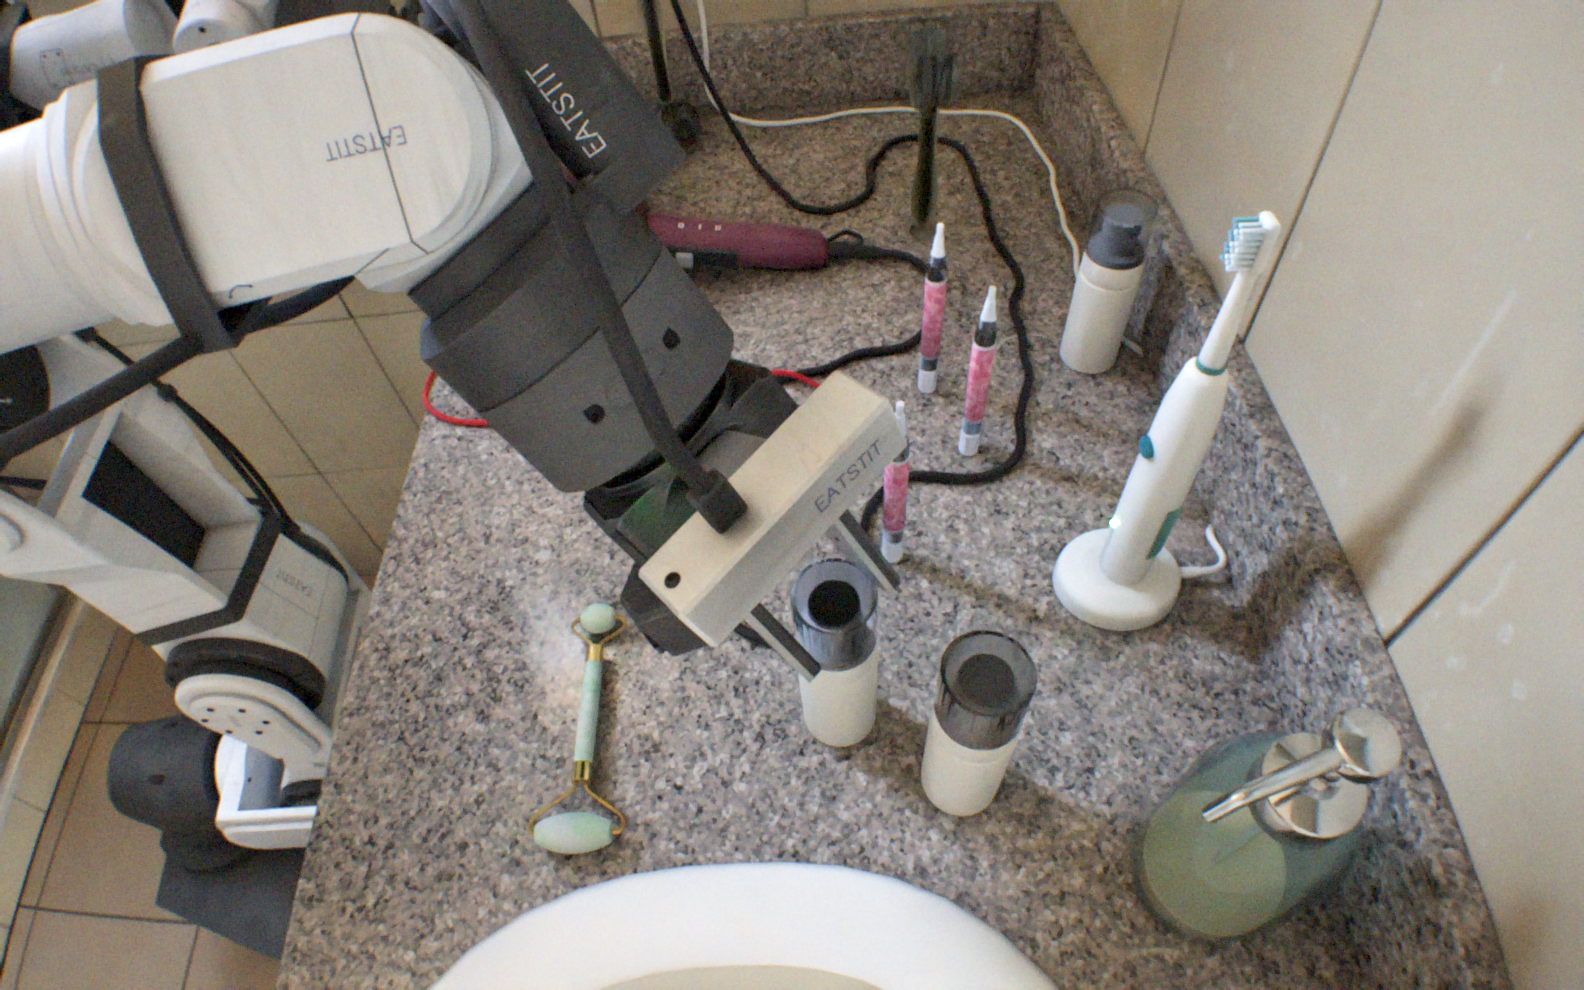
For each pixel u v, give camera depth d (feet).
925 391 1.999
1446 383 1.079
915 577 1.708
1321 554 1.348
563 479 0.962
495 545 1.840
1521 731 0.959
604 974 1.285
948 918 1.297
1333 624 1.287
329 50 0.663
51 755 4.448
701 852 1.421
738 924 1.314
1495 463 0.996
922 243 2.343
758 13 2.638
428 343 0.885
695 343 0.930
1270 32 1.420
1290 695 1.427
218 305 0.728
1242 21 1.510
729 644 1.651
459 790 1.516
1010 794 1.437
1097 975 1.254
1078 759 1.462
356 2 2.101
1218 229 1.711
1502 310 0.961
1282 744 1.020
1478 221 0.986
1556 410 0.887
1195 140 1.770
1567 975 0.840
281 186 0.693
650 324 0.890
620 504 1.010
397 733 1.592
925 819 1.424
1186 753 1.449
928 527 1.778
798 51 2.675
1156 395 1.945
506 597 1.758
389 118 0.696
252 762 3.350
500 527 1.869
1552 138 0.843
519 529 1.861
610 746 1.546
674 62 2.692
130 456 2.155
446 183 0.728
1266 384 1.573
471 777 1.530
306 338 3.652
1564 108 0.816
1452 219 1.034
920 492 1.834
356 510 4.653
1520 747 0.960
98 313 0.800
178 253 0.674
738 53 2.675
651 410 0.707
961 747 1.193
